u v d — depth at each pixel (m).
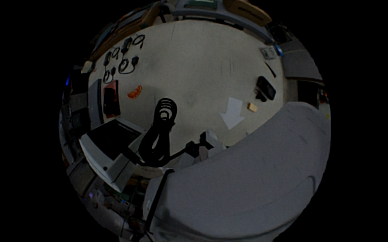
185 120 0.302
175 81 0.248
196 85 0.258
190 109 0.289
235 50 0.199
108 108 0.206
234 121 0.313
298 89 0.809
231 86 0.262
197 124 0.311
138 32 0.109
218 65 0.231
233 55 0.210
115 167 0.111
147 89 0.248
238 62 0.222
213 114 0.300
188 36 0.172
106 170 0.078
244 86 0.262
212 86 0.262
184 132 0.320
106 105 0.195
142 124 0.296
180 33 0.161
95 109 0.202
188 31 0.158
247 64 0.223
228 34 0.161
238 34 0.152
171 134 0.320
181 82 0.251
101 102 0.223
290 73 0.552
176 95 0.267
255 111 0.287
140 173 1.473
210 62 0.226
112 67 0.167
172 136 0.323
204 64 0.229
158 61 0.211
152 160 0.065
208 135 0.083
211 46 0.197
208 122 0.310
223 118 0.306
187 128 0.314
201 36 0.174
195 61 0.223
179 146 0.342
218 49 0.202
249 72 0.237
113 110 0.228
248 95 0.276
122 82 0.217
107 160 0.097
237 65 0.228
